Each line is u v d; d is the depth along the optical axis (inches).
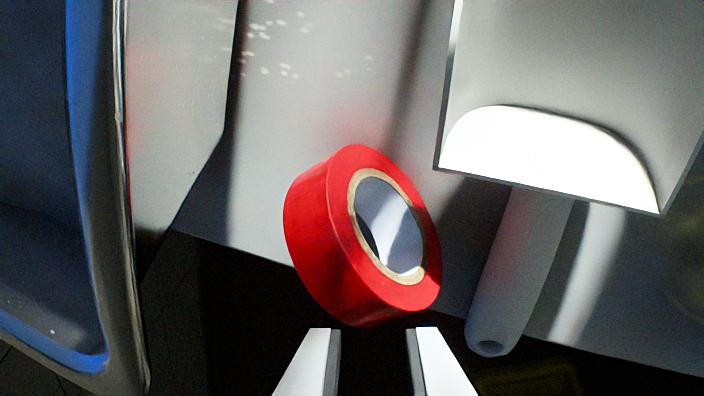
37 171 5.58
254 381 75.61
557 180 5.41
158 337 52.42
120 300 3.93
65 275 5.73
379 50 6.40
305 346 3.85
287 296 62.43
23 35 4.39
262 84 7.06
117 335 4.27
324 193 5.81
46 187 5.79
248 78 7.06
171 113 5.02
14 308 5.26
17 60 4.66
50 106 4.96
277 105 7.20
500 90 6.09
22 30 4.34
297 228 5.95
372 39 6.33
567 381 56.10
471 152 5.67
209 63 5.70
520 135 5.88
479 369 61.95
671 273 7.12
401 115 6.84
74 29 2.58
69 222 6.19
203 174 8.24
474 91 5.93
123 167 3.16
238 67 6.99
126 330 4.17
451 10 5.88
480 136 5.85
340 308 5.99
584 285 7.66
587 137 5.91
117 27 2.57
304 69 6.79
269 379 74.18
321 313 62.68
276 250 8.79
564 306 7.99
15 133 5.26
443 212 7.54
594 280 7.56
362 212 7.32
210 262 62.13
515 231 6.14
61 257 5.89
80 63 2.70
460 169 5.49
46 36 4.38
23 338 5.13
